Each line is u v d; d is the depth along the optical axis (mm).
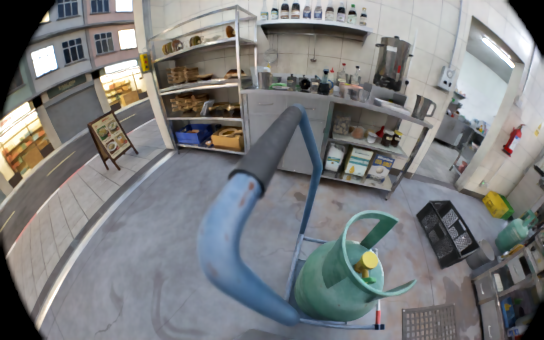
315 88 1147
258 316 664
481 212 1128
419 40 708
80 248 657
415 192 1452
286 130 163
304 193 1415
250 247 1001
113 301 497
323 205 1310
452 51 605
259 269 886
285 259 946
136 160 1799
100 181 1396
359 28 736
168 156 1855
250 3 869
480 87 1734
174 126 1868
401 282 758
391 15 665
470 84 1885
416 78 945
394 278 789
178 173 1579
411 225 1116
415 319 536
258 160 111
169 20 984
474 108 2182
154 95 1445
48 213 722
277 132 150
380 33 816
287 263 925
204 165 1703
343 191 1447
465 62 1625
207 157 1834
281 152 141
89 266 591
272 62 1205
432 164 2002
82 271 527
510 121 547
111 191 1276
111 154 1450
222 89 1555
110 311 435
